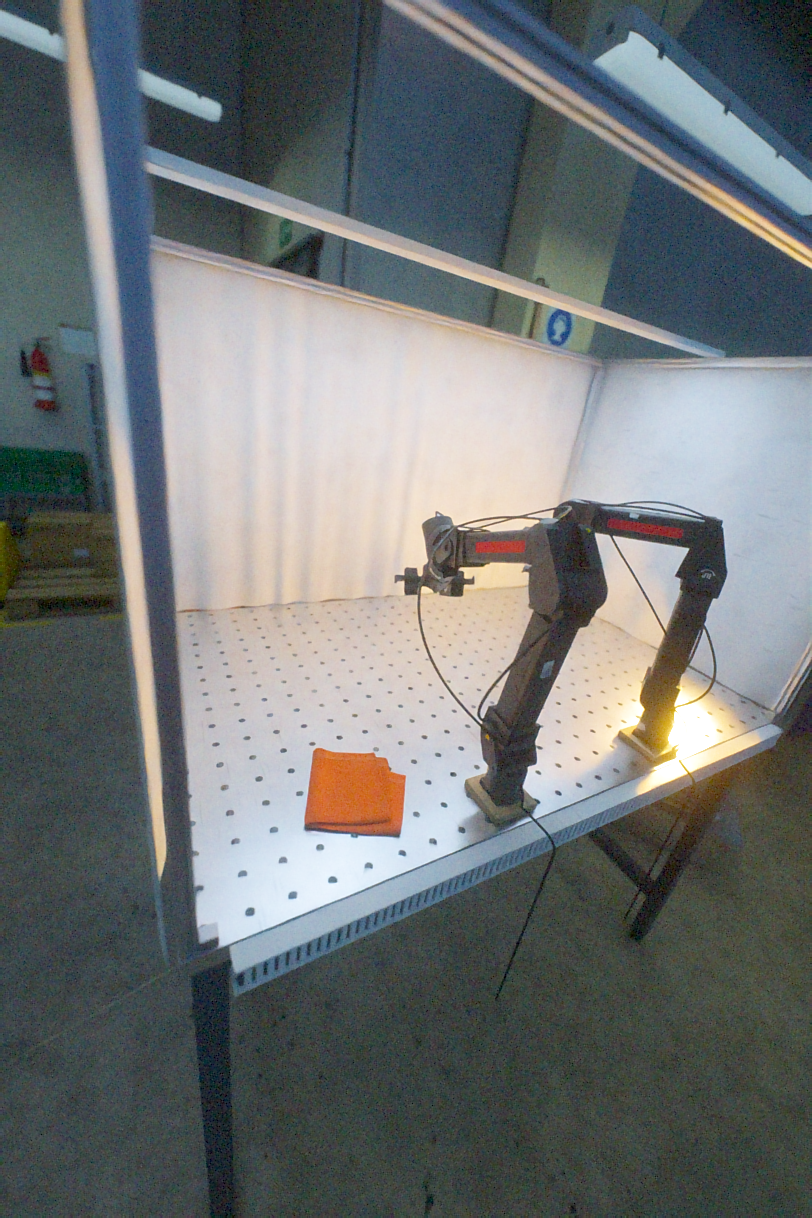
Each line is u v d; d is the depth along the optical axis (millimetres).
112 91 211
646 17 1175
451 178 2086
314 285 999
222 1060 615
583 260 2267
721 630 1237
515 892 1565
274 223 3158
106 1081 1019
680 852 1314
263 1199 901
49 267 3527
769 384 1096
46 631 2623
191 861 428
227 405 1041
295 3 2502
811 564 1049
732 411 1172
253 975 504
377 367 1161
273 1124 995
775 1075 1199
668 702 868
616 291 2767
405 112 1902
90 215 286
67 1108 974
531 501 1594
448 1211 919
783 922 1602
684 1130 1077
